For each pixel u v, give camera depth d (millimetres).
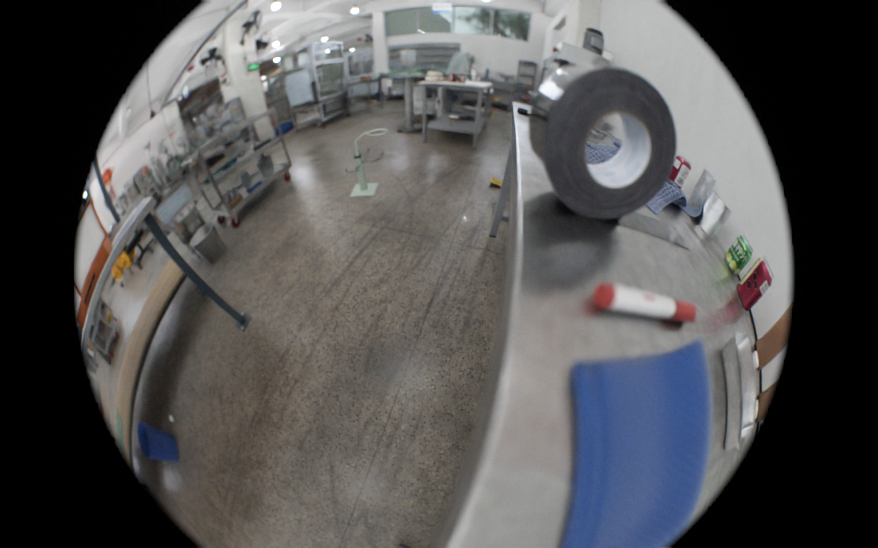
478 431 104
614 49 571
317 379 793
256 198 1713
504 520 54
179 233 936
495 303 1045
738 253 129
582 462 64
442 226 1380
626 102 89
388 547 359
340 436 658
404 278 1127
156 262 1194
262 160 1659
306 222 1418
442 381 820
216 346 805
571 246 159
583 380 92
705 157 248
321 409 717
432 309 1021
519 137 338
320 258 1204
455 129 2189
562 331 115
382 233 1334
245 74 1722
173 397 520
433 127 2222
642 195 150
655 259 157
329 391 767
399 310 1014
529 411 89
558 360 104
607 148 362
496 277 1141
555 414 86
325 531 366
